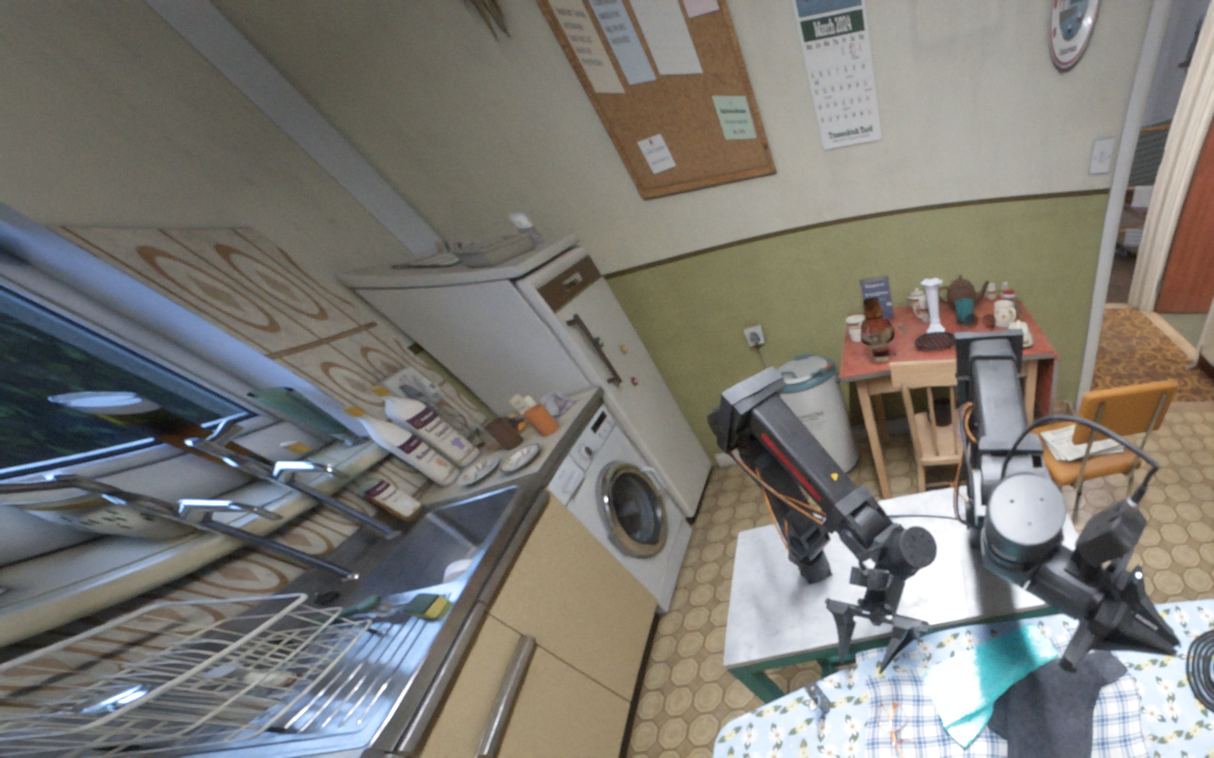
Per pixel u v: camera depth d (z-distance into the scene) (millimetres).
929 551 605
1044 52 1175
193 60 1112
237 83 1150
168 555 870
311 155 1206
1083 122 1288
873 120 1244
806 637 820
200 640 886
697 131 1231
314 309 1112
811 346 1977
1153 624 393
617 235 1422
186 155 1050
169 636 868
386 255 1268
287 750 756
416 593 973
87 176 956
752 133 1242
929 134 1284
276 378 1068
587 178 1300
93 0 1045
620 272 1523
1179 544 1918
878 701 699
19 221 908
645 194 1331
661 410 1888
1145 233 2798
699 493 2253
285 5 1153
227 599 829
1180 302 3139
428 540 1180
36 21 988
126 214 968
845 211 1461
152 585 850
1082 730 633
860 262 1647
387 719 772
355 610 919
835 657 1540
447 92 1198
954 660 719
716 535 2229
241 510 854
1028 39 1157
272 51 1197
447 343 1260
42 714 794
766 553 939
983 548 381
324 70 1202
